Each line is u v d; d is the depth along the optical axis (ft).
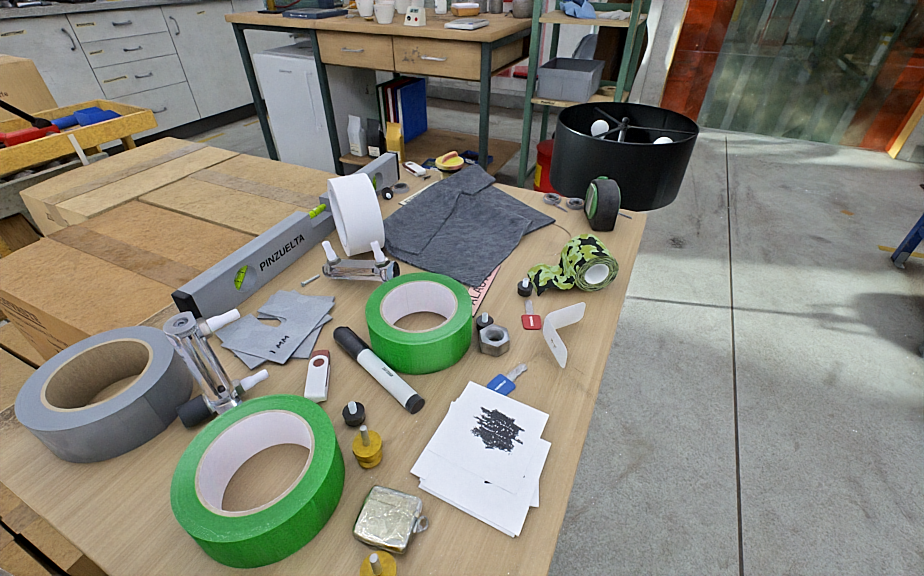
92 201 3.009
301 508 0.922
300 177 3.326
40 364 3.011
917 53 12.100
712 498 3.620
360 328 1.574
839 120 11.879
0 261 2.431
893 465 3.851
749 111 12.580
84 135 3.544
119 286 2.234
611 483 3.725
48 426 1.072
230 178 3.308
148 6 9.127
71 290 2.207
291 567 0.959
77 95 8.452
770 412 4.300
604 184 2.062
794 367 4.768
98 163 3.570
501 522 1.020
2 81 3.917
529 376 1.393
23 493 1.093
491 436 1.199
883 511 3.533
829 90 14.511
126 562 0.968
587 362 1.441
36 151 3.298
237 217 2.820
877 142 10.480
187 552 0.984
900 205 7.844
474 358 1.456
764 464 3.861
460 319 1.394
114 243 2.561
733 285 5.954
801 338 5.129
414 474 1.131
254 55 7.522
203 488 0.979
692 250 6.662
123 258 2.434
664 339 5.120
